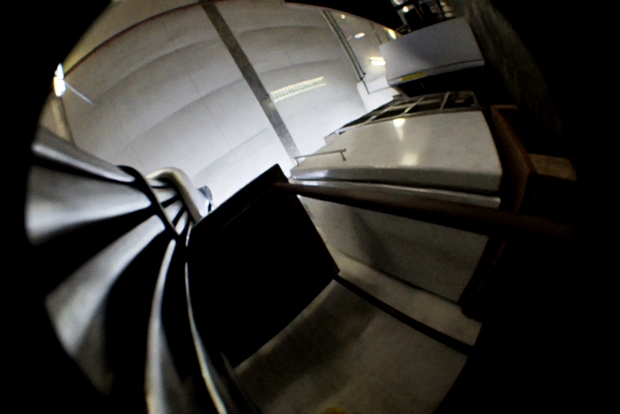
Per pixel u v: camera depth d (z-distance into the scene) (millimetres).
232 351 538
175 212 323
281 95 2724
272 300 623
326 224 881
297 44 2764
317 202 793
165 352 51
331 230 882
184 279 185
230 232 493
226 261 496
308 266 704
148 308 75
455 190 263
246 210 480
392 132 560
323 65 3281
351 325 621
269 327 636
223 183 2588
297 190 400
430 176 289
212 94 2173
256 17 2079
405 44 777
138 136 1625
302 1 538
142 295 88
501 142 236
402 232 465
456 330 345
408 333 460
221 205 466
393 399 267
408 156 353
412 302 559
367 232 625
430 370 289
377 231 569
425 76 800
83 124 885
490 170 171
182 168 2160
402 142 438
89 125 977
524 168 106
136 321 61
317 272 743
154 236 148
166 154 1960
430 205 155
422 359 342
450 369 244
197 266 258
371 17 888
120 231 102
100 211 60
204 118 2194
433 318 446
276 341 693
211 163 2432
